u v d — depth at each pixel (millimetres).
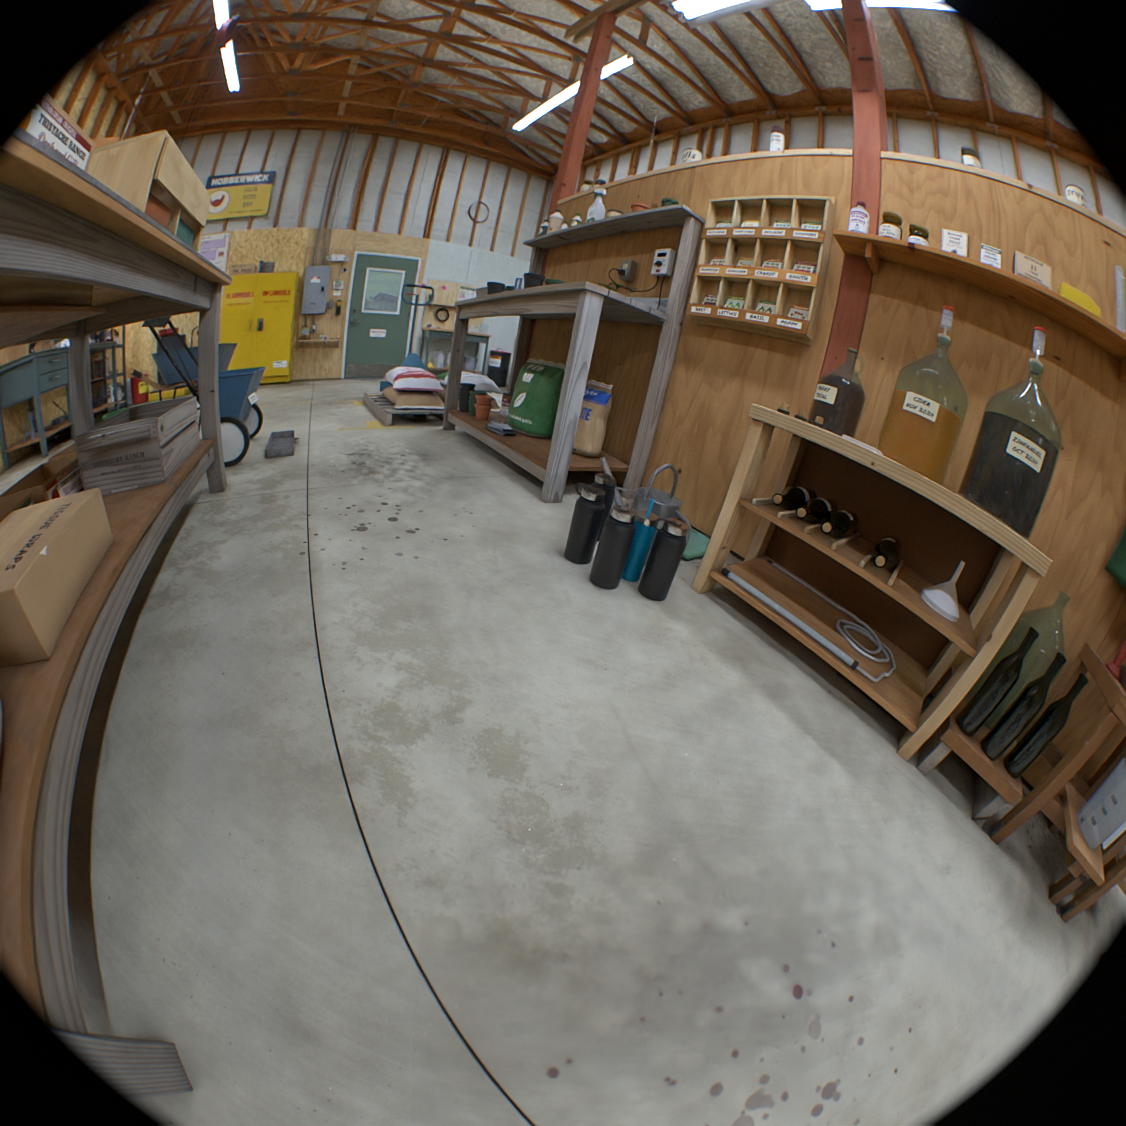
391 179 3661
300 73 1235
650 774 577
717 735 668
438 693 659
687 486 1627
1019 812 273
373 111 2723
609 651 850
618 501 1360
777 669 874
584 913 361
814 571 1156
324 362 4789
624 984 270
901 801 494
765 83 1321
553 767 568
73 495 336
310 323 4328
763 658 908
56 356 1016
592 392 1725
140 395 2860
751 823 493
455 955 286
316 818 397
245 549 899
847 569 1047
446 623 833
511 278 5589
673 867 427
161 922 157
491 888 378
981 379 544
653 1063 163
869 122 397
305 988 188
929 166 336
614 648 862
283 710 533
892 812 474
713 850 452
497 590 982
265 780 415
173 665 510
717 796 543
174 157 197
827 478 1067
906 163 401
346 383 4553
